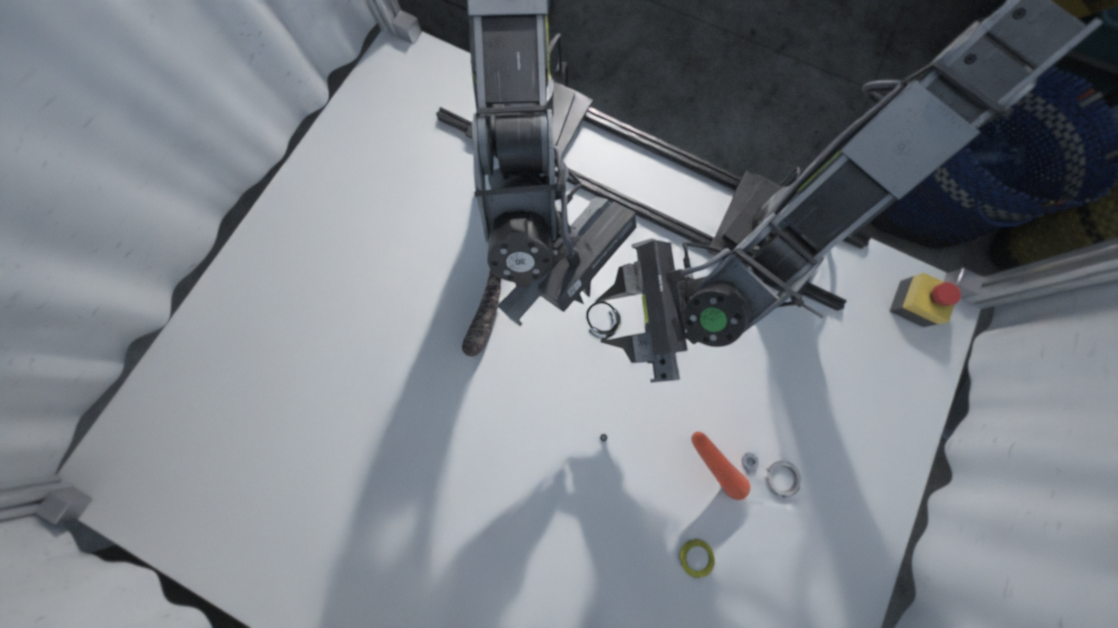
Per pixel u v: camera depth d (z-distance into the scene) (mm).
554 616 681
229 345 765
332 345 768
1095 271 609
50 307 604
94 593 607
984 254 1715
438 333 775
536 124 372
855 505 722
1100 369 590
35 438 677
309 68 811
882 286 804
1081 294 663
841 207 419
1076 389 609
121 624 605
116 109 585
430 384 755
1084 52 1730
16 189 525
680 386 760
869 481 730
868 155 399
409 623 676
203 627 661
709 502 720
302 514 708
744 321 421
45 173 543
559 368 764
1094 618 475
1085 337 616
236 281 790
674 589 692
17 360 608
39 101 516
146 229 683
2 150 500
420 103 874
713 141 1807
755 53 1903
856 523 716
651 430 744
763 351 775
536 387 757
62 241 597
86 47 522
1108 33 1639
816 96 1860
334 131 858
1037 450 607
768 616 685
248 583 685
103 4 516
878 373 770
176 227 727
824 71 1888
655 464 732
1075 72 1812
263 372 756
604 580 693
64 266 612
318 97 849
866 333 785
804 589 694
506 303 497
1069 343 633
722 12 1947
